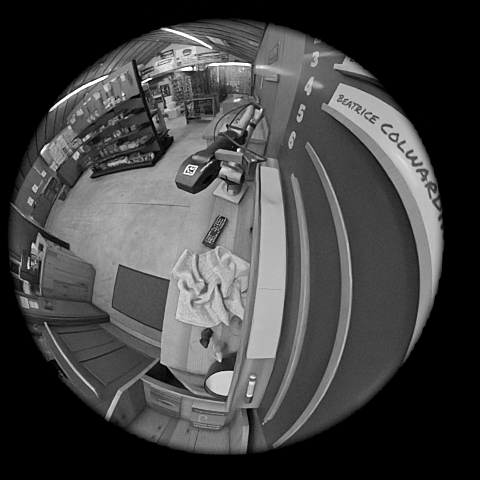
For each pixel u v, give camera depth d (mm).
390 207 54
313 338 138
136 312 1075
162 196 1644
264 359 223
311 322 161
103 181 1935
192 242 565
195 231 585
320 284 170
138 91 760
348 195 123
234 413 187
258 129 817
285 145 378
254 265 300
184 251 524
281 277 295
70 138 1706
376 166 63
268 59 363
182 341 405
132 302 1115
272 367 211
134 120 1249
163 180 1768
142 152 1959
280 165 445
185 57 1843
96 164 1760
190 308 415
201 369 353
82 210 1665
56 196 2134
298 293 234
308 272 208
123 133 1288
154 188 1712
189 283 430
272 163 467
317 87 102
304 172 257
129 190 1736
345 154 113
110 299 1104
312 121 178
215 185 688
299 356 147
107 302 1083
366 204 91
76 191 1986
